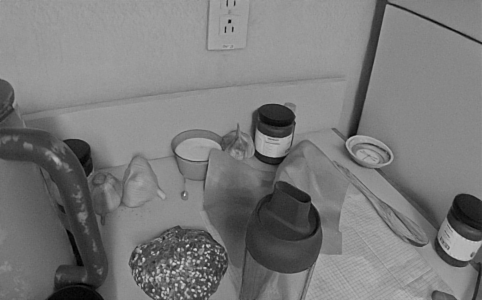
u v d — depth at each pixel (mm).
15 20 386
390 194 555
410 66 566
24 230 252
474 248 405
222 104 576
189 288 342
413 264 430
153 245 382
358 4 619
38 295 272
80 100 483
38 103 454
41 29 409
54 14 408
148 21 474
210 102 564
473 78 452
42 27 408
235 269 405
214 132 596
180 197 500
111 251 403
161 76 525
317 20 598
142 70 506
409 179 604
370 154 636
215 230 454
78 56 451
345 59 672
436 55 510
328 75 673
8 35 390
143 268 360
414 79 562
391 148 639
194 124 571
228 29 527
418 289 395
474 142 466
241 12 525
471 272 421
